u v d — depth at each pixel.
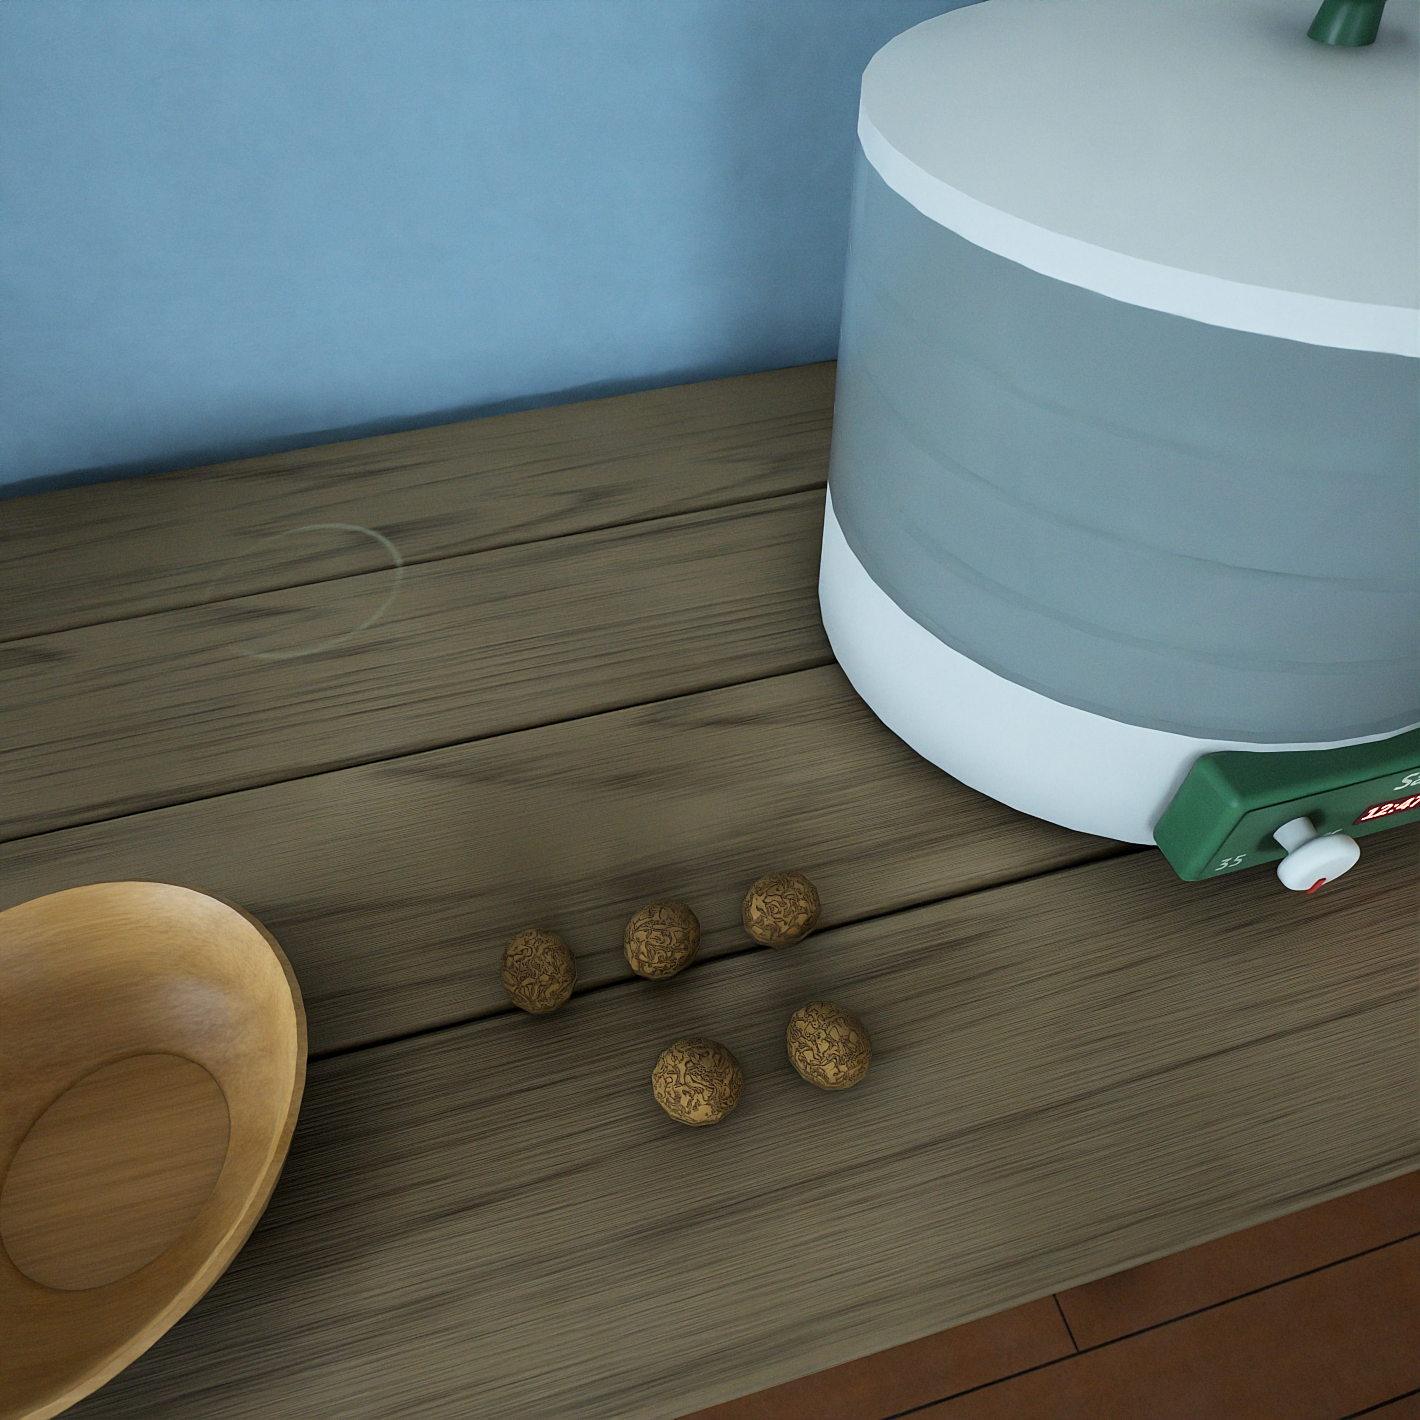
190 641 0.531
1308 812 0.363
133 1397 0.302
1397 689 0.364
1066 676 0.378
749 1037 0.375
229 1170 0.336
